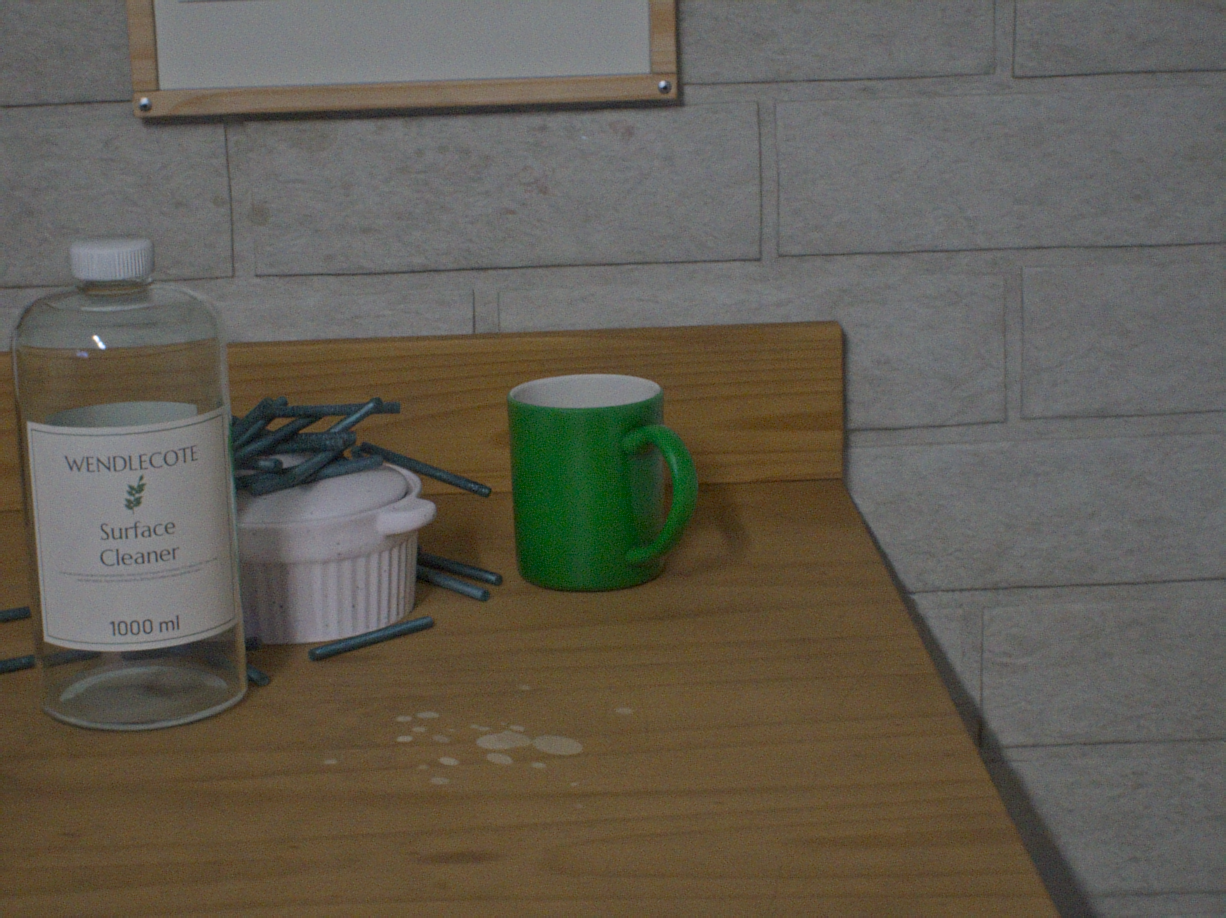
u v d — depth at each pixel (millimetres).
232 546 1252
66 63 1569
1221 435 1651
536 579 1430
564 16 1564
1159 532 1663
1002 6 1589
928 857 1076
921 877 1057
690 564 1468
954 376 1635
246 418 1347
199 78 1563
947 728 1215
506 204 1599
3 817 1143
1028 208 1614
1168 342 1637
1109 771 1699
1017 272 1626
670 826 1114
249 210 1598
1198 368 1641
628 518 1416
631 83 1570
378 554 1361
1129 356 1638
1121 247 1625
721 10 1579
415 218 1598
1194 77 1603
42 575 1233
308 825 1126
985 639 1676
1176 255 1628
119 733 1238
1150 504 1659
